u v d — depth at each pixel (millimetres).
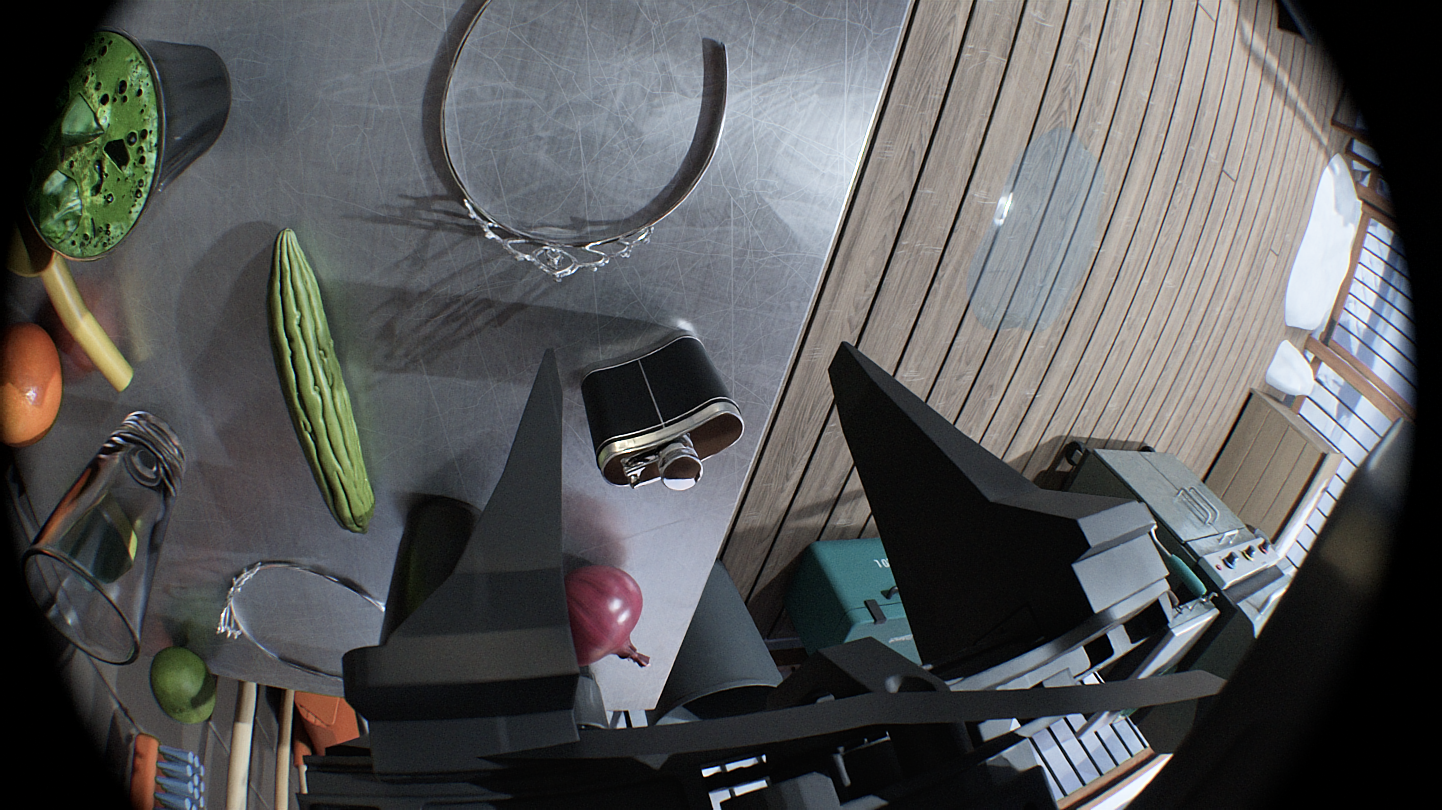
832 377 163
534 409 118
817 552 1841
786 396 1571
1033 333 1701
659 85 295
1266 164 1653
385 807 67
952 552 129
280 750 800
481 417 365
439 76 263
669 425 305
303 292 273
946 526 130
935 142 1318
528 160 298
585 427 387
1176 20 1258
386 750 67
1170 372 2037
